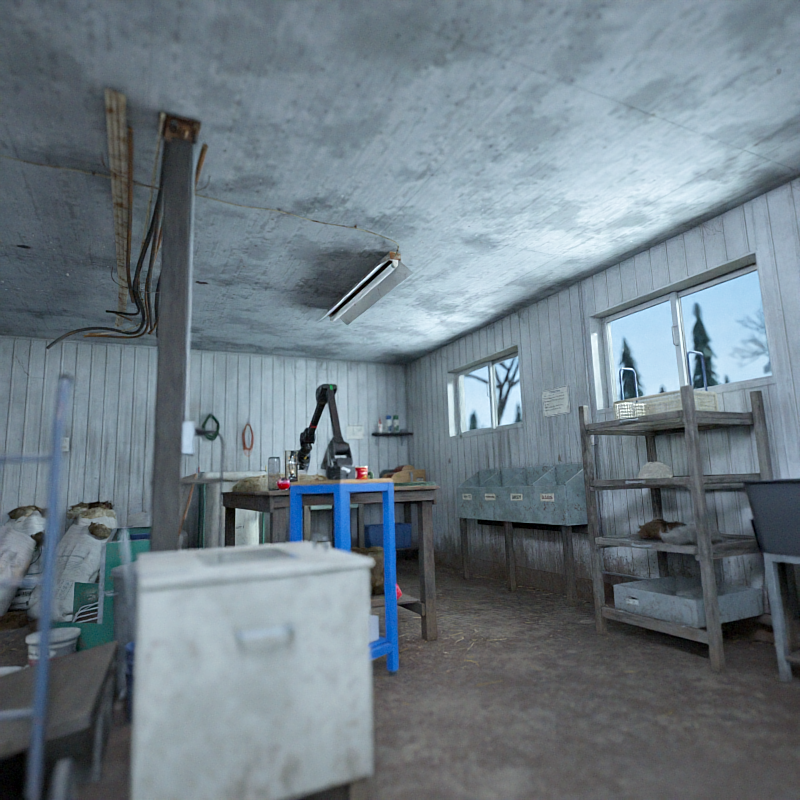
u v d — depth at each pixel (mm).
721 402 2989
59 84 1916
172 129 2082
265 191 2648
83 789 1561
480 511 4564
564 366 4112
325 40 1765
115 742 1850
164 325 1984
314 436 3138
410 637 3006
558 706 2026
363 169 2489
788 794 1424
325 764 1315
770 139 2368
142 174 2475
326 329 4991
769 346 2770
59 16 1645
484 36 1770
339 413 6099
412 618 3432
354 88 1981
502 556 4705
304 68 1879
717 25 1756
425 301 4316
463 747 1735
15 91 1942
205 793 1196
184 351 2003
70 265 3424
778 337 2740
